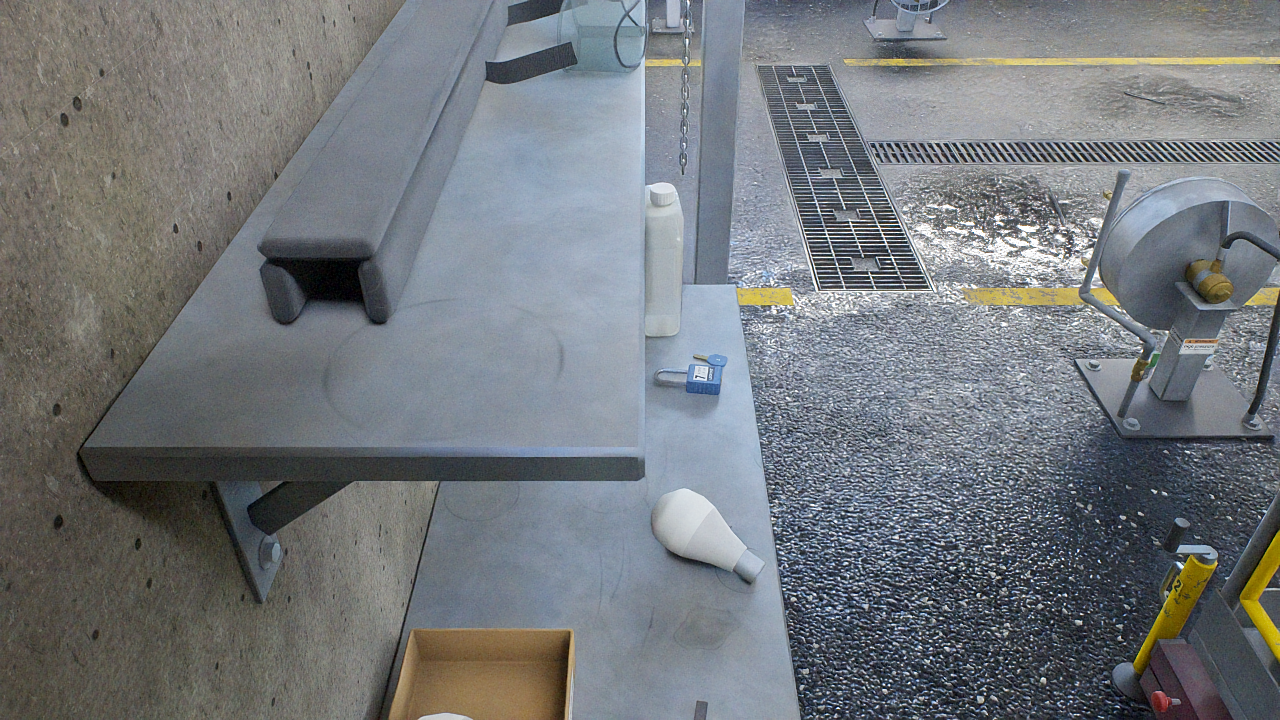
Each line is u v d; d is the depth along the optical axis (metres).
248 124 0.559
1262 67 4.706
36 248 0.365
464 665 0.868
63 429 0.381
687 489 0.970
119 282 0.422
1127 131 4.066
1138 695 1.781
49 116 0.373
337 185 0.474
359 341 0.448
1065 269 3.134
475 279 0.494
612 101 0.697
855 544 2.152
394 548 0.884
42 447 0.368
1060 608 2.003
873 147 3.988
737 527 1.010
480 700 0.838
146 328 0.445
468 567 0.967
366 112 0.553
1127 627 1.963
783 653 0.880
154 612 0.452
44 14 0.370
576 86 0.723
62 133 0.381
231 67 0.536
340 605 0.728
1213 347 2.436
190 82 0.488
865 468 2.357
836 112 4.266
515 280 0.493
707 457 1.100
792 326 2.869
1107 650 1.917
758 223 3.405
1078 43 5.024
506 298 0.478
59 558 0.379
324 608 0.691
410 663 0.835
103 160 0.410
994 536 2.170
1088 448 2.414
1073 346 2.778
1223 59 4.803
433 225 0.542
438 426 0.397
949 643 1.932
